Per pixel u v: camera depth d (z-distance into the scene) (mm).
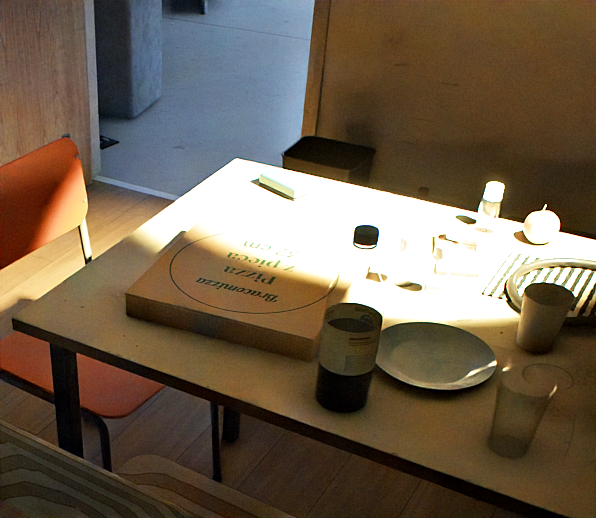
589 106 2581
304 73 4773
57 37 3267
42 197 1987
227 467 2373
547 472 1217
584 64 2531
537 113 2667
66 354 1597
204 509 1609
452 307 1543
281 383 1387
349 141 3037
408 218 1804
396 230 1763
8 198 1912
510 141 2751
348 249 1618
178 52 5100
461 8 2628
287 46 5139
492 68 2668
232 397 1365
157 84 4439
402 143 2940
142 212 3545
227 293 1510
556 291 1421
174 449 2434
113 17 4020
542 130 2684
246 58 4989
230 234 1673
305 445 2434
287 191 1874
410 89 2833
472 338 1442
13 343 2032
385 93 2883
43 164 1963
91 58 3534
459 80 2738
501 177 2824
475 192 2894
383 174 3033
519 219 2833
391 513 2227
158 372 1423
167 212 1850
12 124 3240
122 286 1624
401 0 2707
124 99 4230
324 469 2358
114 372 1941
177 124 4255
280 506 2255
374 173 3049
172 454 2418
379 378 1391
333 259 1591
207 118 4306
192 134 4155
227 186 1940
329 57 2921
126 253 1719
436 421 1306
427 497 2268
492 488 1195
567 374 1387
